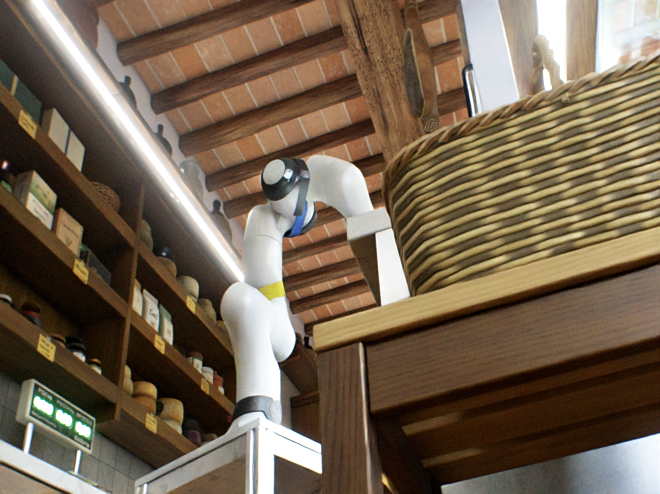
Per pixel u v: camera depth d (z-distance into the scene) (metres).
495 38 1.100
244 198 4.347
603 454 0.771
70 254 2.330
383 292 0.943
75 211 2.578
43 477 1.576
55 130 2.469
